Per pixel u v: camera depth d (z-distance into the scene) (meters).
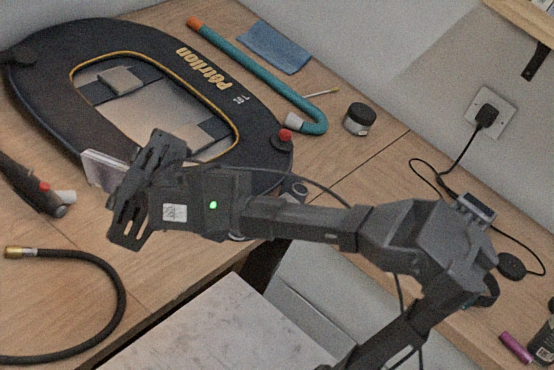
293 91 1.840
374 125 1.907
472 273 0.848
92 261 1.316
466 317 1.554
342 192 1.686
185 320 1.270
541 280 1.720
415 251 0.834
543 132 1.795
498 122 1.828
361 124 1.827
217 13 2.005
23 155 1.434
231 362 1.246
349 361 0.989
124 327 1.256
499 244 1.756
